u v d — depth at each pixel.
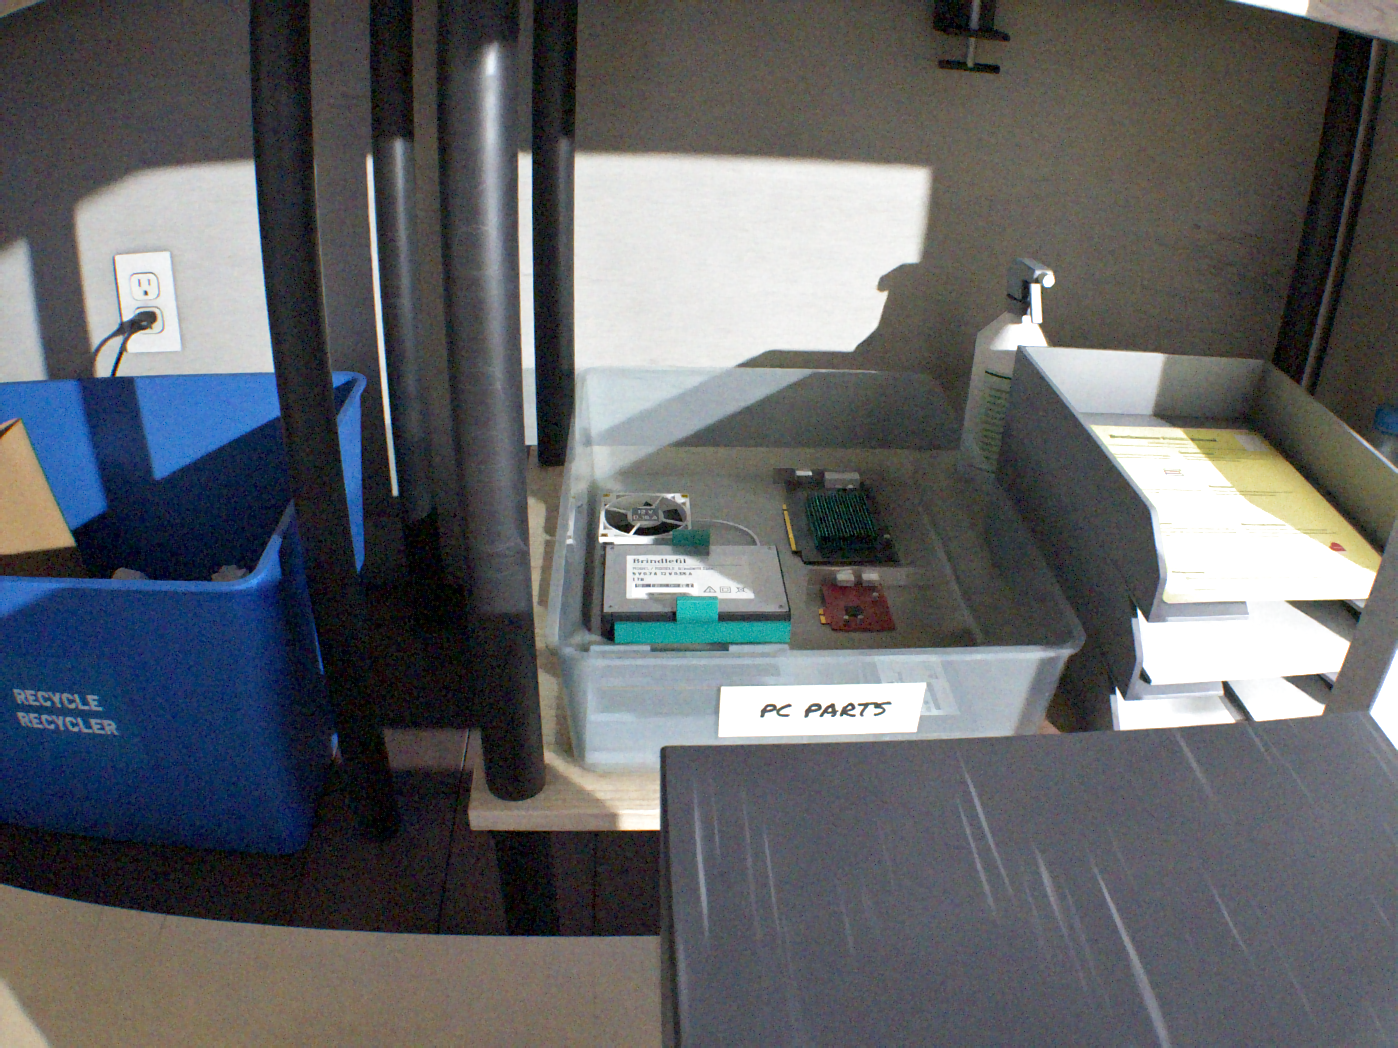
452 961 0.545
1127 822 0.316
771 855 0.297
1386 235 1.101
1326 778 0.335
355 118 1.004
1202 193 1.146
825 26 1.019
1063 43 1.050
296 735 0.853
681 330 1.161
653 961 0.561
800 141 1.075
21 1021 0.434
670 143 1.061
